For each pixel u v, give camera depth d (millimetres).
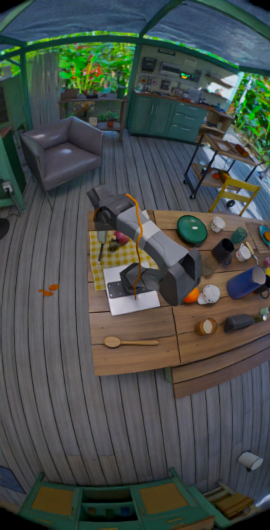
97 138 1445
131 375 1233
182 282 373
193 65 1585
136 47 1297
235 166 2930
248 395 1207
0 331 1173
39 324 1285
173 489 476
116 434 965
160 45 1257
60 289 1446
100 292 755
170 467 803
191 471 764
